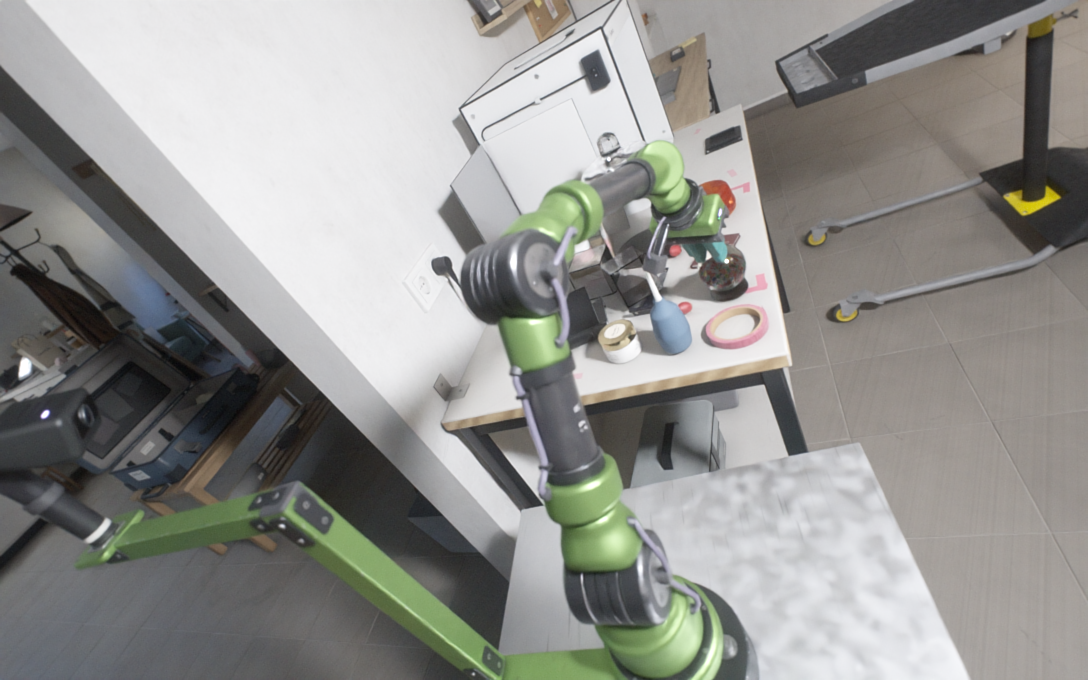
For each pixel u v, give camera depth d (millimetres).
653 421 1321
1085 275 1424
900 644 543
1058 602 968
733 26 3055
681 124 1645
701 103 1700
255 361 2802
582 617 497
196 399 2520
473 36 1555
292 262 818
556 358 441
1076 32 2299
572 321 976
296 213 846
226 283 821
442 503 1131
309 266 845
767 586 648
